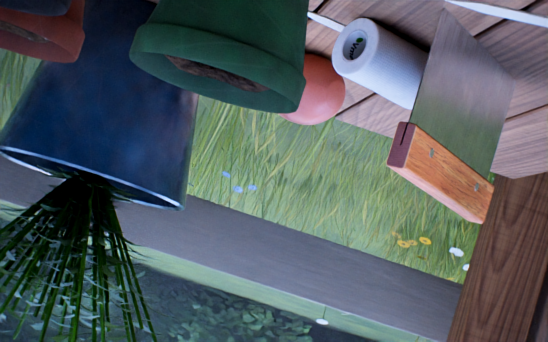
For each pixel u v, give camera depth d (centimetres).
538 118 111.3
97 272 117.3
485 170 99.9
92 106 109.0
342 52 97.4
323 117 111.4
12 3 80.9
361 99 125.3
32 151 108.5
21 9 80.8
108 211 115.7
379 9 93.9
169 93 111.7
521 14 84.7
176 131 112.3
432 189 91.5
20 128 110.4
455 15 89.8
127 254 114.9
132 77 110.2
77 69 110.3
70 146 107.9
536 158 127.3
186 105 113.5
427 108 89.5
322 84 110.0
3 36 96.0
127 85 109.9
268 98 88.7
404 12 92.8
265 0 81.2
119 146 108.6
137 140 109.4
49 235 110.2
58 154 107.8
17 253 115.8
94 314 113.6
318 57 111.7
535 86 101.5
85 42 111.3
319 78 110.1
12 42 96.0
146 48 81.2
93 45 110.9
